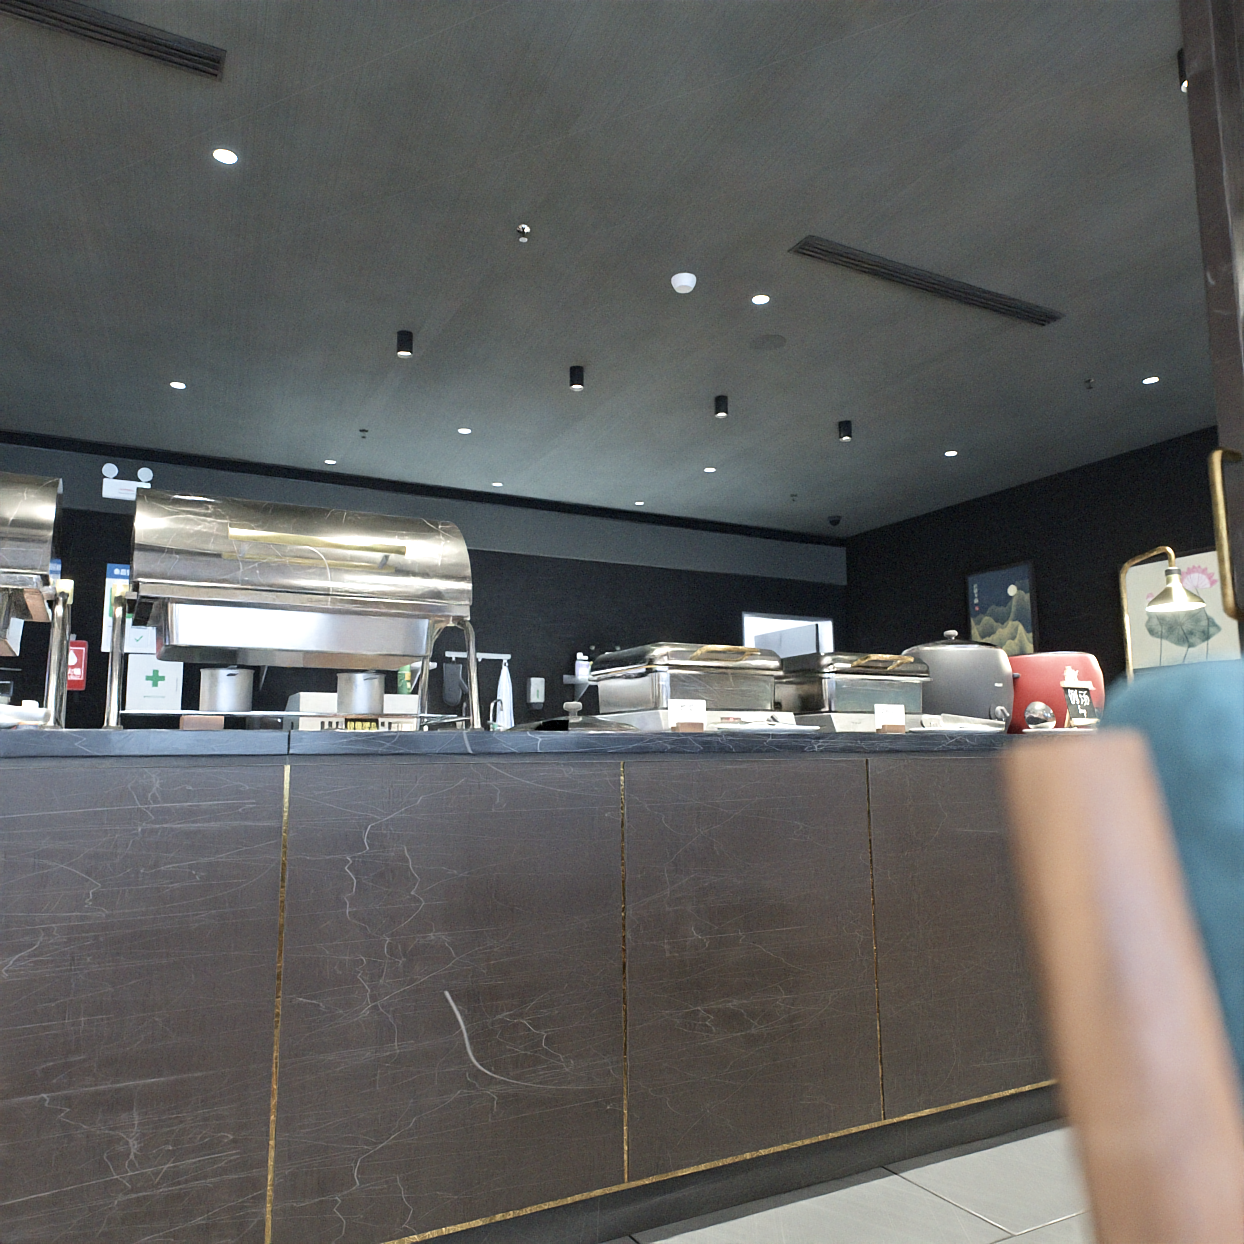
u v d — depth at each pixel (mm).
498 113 3036
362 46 2750
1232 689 196
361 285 4118
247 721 6171
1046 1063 2227
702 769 1888
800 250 3853
